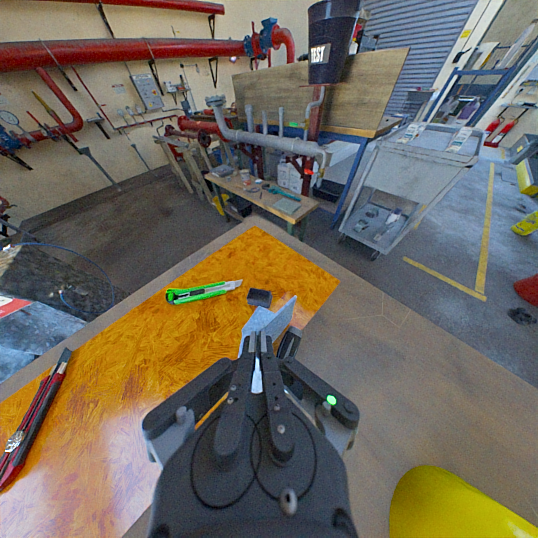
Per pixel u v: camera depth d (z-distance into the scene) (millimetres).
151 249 1571
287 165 1576
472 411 186
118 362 253
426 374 216
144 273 1373
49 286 443
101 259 1540
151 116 2723
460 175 602
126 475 172
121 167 2844
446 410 190
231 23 2678
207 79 2958
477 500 116
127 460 180
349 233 1231
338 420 76
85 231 1908
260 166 1441
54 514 153
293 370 103
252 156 1355
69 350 262
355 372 226
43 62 1601
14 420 207
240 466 54
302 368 105
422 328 255
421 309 999
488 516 103
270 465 54
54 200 2446
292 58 2429
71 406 217
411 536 120
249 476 51
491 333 869
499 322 902
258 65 3419
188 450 57
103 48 1819
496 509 108
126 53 1972
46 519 151
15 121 1708
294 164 986
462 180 2057
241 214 1414
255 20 2879
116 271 1416
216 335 273
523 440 165
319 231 1550
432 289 1080
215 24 2550
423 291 1076
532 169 1889
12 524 148
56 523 149
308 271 345
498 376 205
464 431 176
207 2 2221
